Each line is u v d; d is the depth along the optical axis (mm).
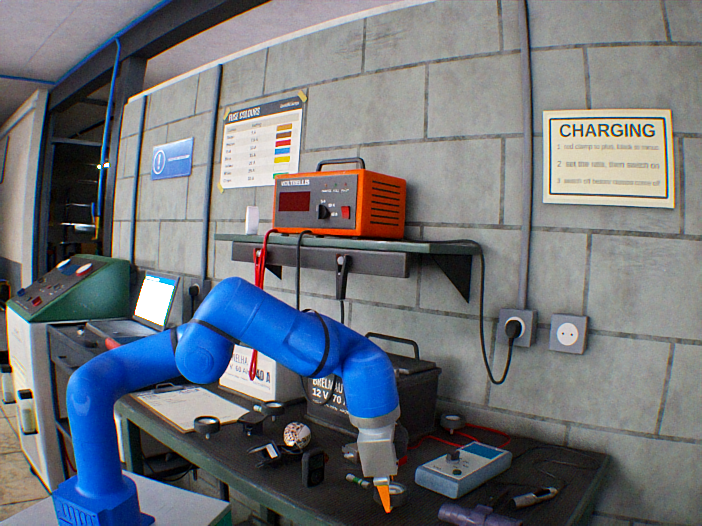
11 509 1653
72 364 1487
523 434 1139
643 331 964
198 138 1983
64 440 1794
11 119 4182
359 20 1456
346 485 869
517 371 1157
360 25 1453
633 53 951
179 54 3023
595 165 1023
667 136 908
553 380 1098
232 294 667
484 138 1211
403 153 1363
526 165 1119
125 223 2410
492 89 1191
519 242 1158
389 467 716
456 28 1247
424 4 1307
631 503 945
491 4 1177
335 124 1515
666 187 917
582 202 1046
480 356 1221
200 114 1981
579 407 1053
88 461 639
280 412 1170
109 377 691
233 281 681
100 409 648
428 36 1303
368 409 703
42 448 1710
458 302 1261
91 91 3100
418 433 1125
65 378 1814
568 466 932
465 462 891
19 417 1968
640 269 971
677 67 884
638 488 939
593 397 1033
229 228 1837
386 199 1240
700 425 858
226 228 1848
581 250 1061
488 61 1194
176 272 2075
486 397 1207
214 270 1896
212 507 809
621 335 997
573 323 1029
